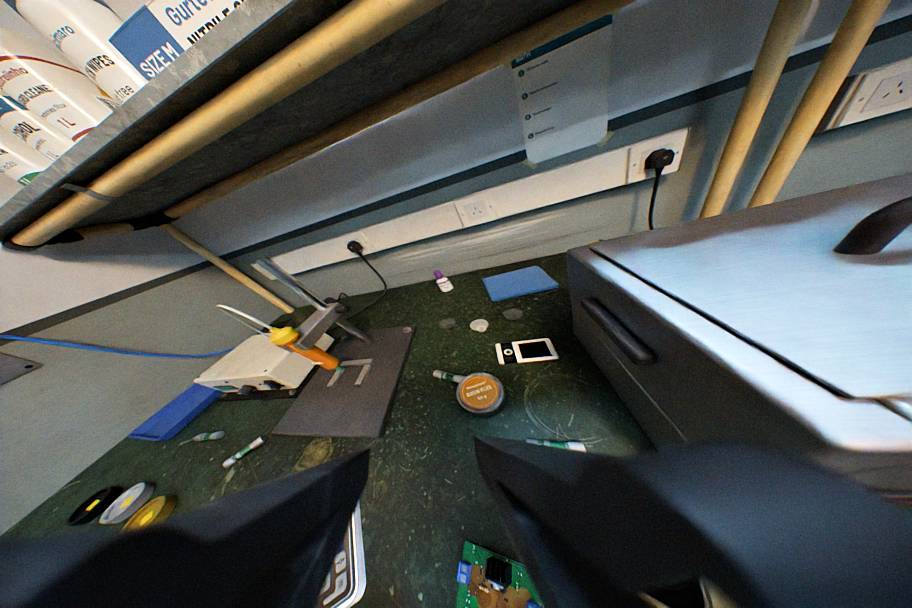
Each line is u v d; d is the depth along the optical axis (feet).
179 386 1.847
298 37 0.627
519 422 0.810
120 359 1.626
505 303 1.489
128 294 1.758
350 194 1.777
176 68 0.629
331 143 1.360
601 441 0.689
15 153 1.135
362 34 0.593
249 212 1.973
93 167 0.902
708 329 0.337
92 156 0.833
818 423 0.220
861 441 0.202
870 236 0.338
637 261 0.525
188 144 0.829
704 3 0.996
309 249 2.102
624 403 0.720
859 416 0.214
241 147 1.188
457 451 0.789
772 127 1.281
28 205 1.022
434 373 1.097
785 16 0.889
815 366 0.250
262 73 0.658
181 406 1.584
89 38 0.784
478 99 1.295
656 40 1.083
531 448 0.171
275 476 0.917
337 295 2.732
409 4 0.550
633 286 0.470
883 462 0.214
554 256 1.865
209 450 1.152
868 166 1.378
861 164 1.373
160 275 1.956
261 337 1.710
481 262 2.175
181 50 0.690
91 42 0.789
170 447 1.262
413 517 0.668
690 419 0.407
